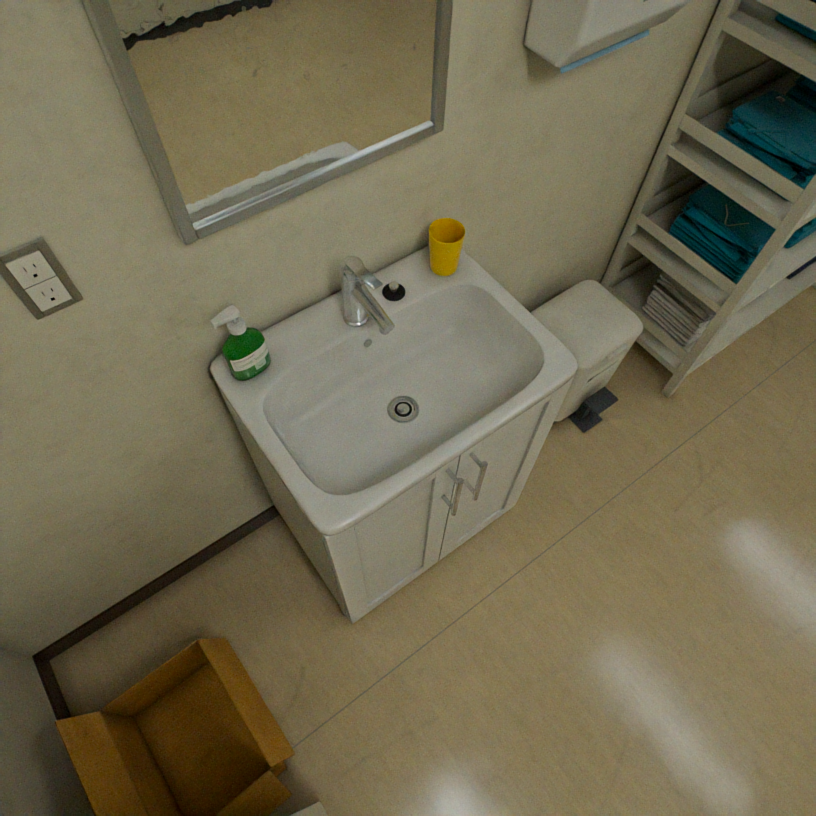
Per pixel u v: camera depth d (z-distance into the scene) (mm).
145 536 1490
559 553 1824
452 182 1225
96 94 710
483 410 1256
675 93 1503
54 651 1622
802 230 1817
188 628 1692
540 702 1613
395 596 1749
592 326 1744
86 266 863
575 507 1902
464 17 950
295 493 1009
